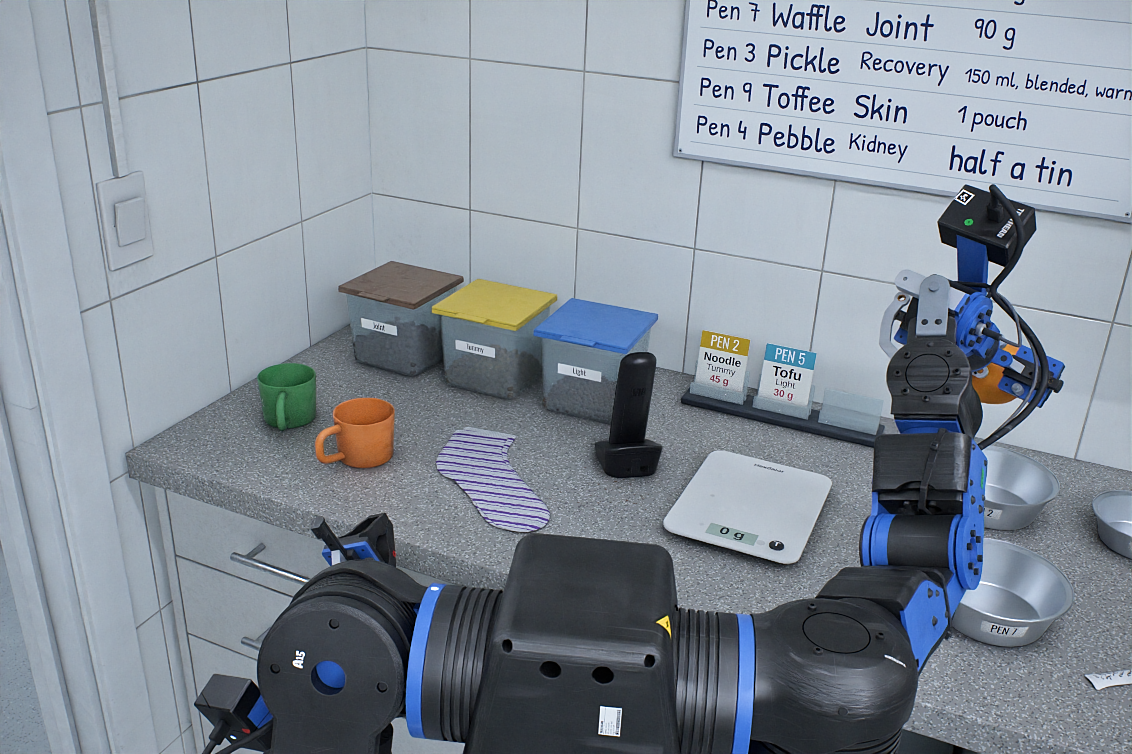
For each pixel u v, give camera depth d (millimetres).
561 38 1590
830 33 1410
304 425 1503
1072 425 1485
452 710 634
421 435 1489
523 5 1595
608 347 1473
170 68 1360
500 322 1533
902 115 1411
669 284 1669
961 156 1398
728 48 1475
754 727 622
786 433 1534
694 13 1476
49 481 1324
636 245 1668
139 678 1530
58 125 1221
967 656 1096
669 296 1677
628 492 1370
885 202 1478
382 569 697
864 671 605
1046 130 1342
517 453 1452
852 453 1486
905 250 1492
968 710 1023
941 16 1344
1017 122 1353
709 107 1519
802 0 1409
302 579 1354
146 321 1417
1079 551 1281
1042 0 1289
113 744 1530
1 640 2399
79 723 1512
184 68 1383
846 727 599
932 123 1398
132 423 1433
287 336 1711
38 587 1403
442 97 1715
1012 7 1306
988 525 1315
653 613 618
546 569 653
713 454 1433
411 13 1680
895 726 611
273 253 1634
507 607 621
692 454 1467
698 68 1504
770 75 1465
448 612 649
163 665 1597
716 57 1487
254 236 1584
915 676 621
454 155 1746
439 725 638
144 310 1409
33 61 1155
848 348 1584
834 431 1520
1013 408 1511
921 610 722
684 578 1204
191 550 1498
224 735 873
